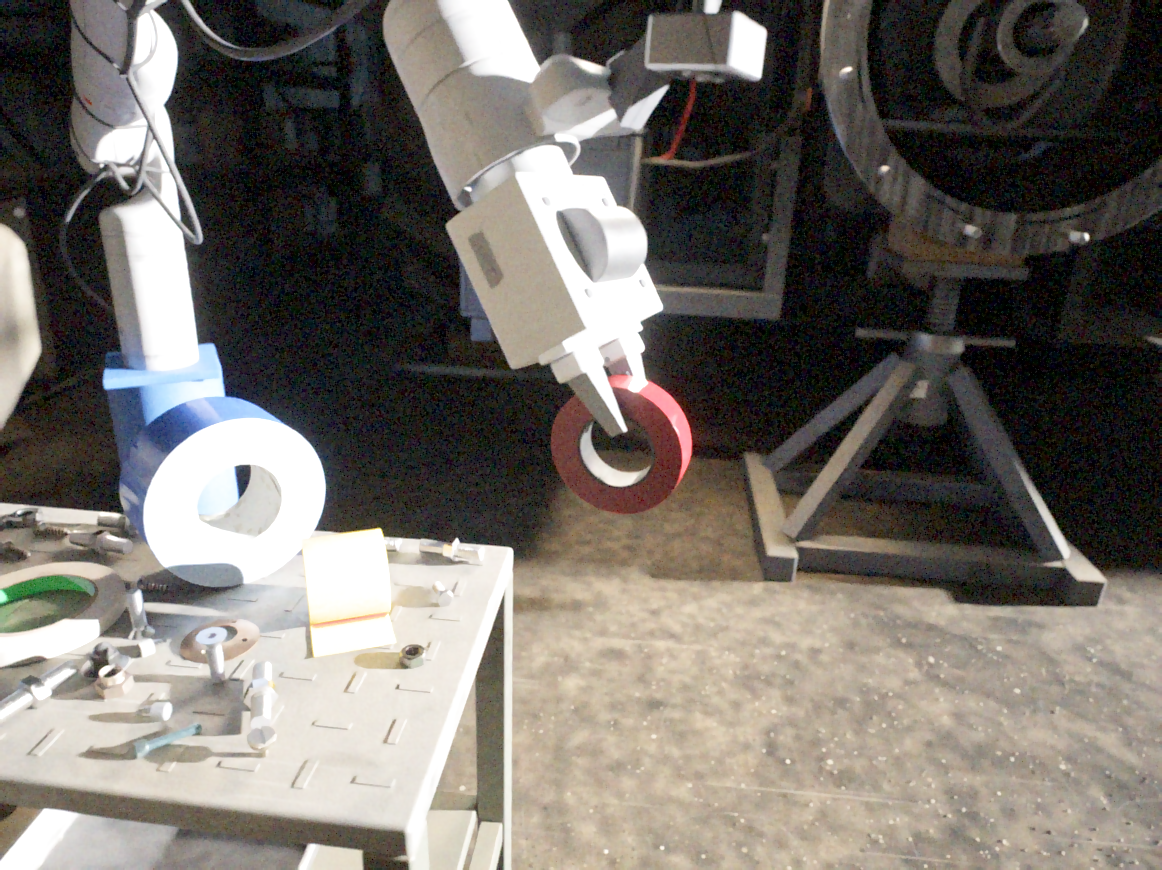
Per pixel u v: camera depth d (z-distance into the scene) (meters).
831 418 1.862
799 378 2.955
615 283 0.426
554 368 0.415
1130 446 2.422
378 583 0.571
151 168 0.964
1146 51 1.391
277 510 0.641
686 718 1.240
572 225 0.405
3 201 2.159
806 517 1.649
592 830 1.036
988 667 1.384
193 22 0.556
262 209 3.909
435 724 0.497
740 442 2.334
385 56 2.330
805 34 1.785
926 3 1.440
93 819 0.750
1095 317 1.688
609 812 1.065
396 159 2.388
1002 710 1.280
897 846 1.027
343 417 2.407
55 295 2.385
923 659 1.400
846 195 1.640
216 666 0.519
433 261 2.653
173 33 3.192
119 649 0.553
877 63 1.476
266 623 0.588
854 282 4.885
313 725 0.492
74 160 2.901
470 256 0.414
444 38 0.403
